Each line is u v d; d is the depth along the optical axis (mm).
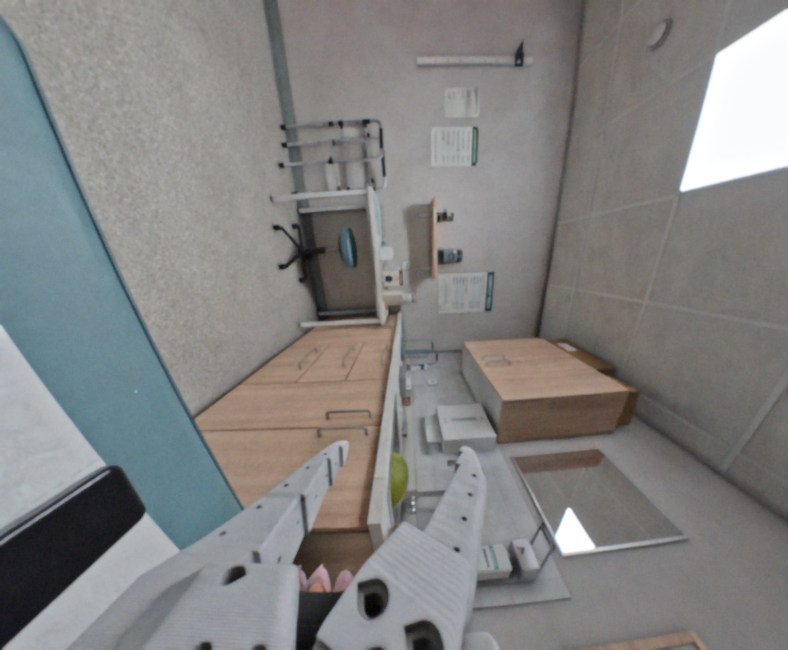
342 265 2016
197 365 873
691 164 930
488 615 572
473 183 1801
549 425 1127
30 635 115
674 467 945
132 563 171
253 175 1257
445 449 1105
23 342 126
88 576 144
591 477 929
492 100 1592
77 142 528
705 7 811
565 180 1769
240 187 1150
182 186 828
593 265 1561
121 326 180
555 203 1868
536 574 615
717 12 779
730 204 825
